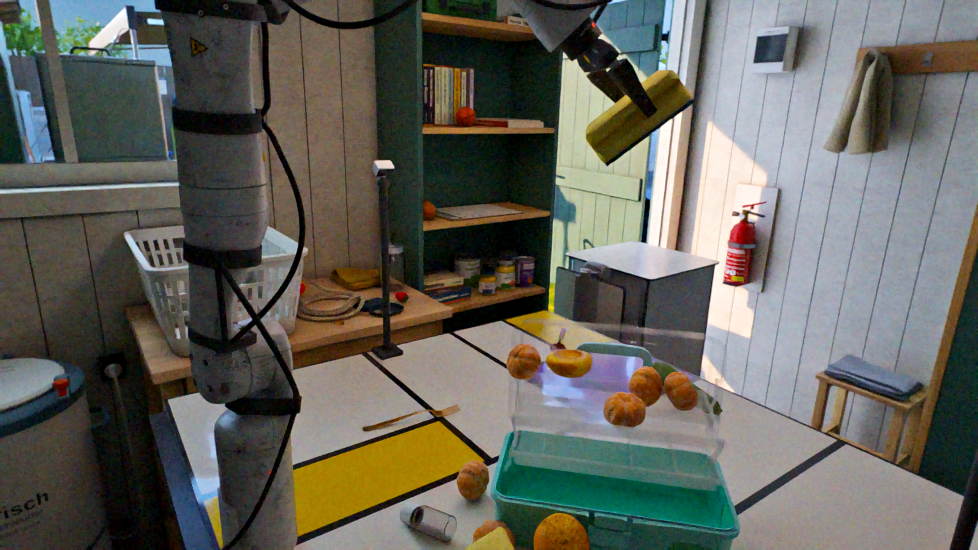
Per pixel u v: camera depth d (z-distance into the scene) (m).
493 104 2.168
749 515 0.895
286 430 0.734
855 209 2.392
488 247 2.315
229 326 0.664
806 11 2.438
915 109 2.185
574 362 0.921
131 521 1.752
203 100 0.589
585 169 3.436
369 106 1.890
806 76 2.472
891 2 2.200
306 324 1.512
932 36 2.117
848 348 2.491
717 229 2.904
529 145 2.164
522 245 2.282
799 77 2.495
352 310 1.623
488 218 1.959
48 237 1.469
